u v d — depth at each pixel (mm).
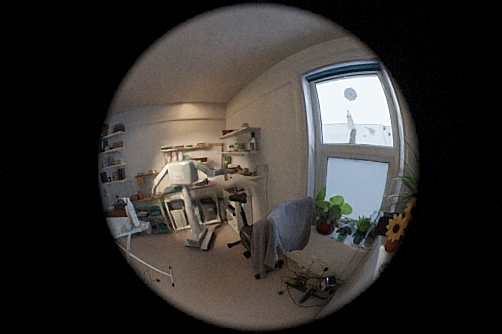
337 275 631
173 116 1773
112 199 806
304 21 291
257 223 705
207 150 2336
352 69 465
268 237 643
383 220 315
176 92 1370
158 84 901
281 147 1267
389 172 463
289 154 1188
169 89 1183
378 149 533
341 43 362
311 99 980
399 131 309
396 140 361
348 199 834
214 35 477
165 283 479
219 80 1404
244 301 586
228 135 1973
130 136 1170
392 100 288
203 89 1577
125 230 357
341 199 821
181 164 1254
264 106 1398
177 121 1850
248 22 375
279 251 582
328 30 300
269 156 1446
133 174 1306
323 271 796
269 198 1537
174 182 1276
